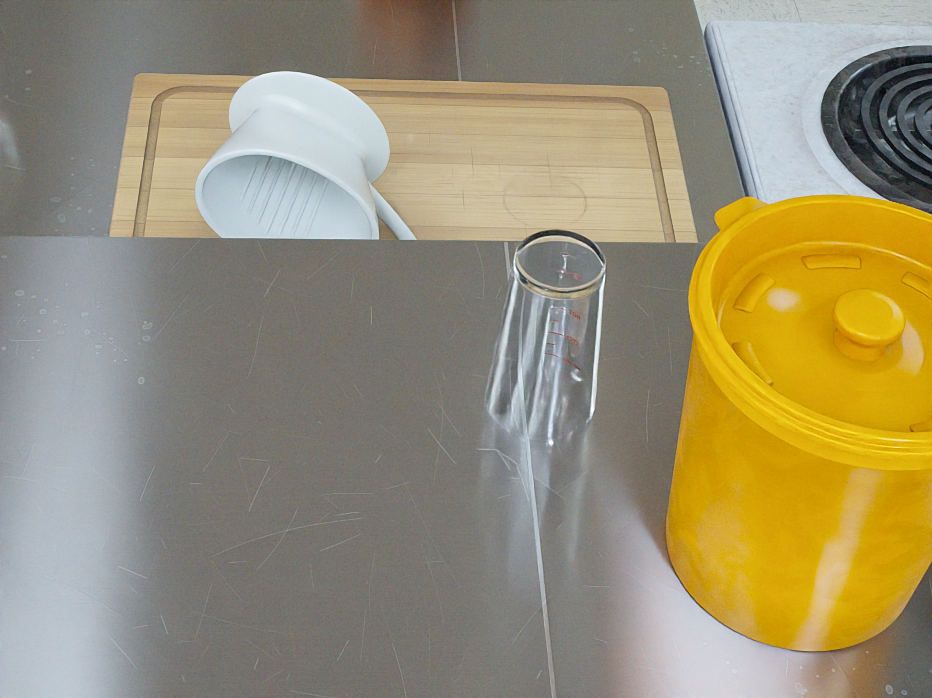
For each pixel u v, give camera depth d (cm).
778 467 72.9
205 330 95.5
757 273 79.0
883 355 75.5
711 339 72.6
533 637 82.4
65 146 128.5
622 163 124.8
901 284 79.1
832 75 141.1
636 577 85.3
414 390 93.4
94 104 132.3
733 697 80.7
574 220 119.9
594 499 88.7
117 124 130.7
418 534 86.3
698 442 77.6
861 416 73.0
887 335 73.7
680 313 99.1
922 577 86.6
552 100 130.1
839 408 73.2
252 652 80.7
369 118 114.7
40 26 139.0
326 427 91.0
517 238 118.2
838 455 70.3
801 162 133.1
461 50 140.5
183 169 121.0
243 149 106.4
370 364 94.5
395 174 122.2
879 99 142.3
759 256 79.5
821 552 75.9
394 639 81.7
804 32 145.8
